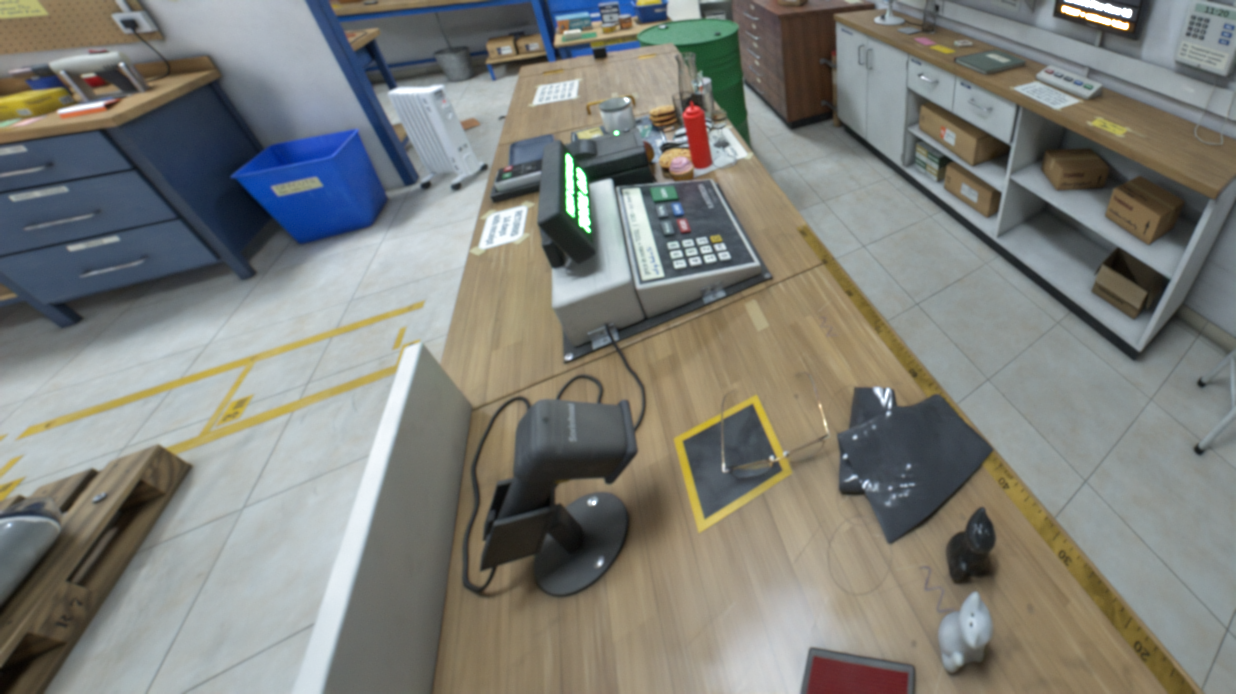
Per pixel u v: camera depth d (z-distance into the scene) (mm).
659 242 795
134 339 1383
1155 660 372
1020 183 1931
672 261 758
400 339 1517
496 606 381
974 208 2333
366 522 328
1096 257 2024
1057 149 1970
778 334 715
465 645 354
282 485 1064
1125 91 1846
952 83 2115
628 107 1294
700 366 649
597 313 649
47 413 1133
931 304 1899
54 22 1421
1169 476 1263
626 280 662
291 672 774
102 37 1508
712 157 1205
